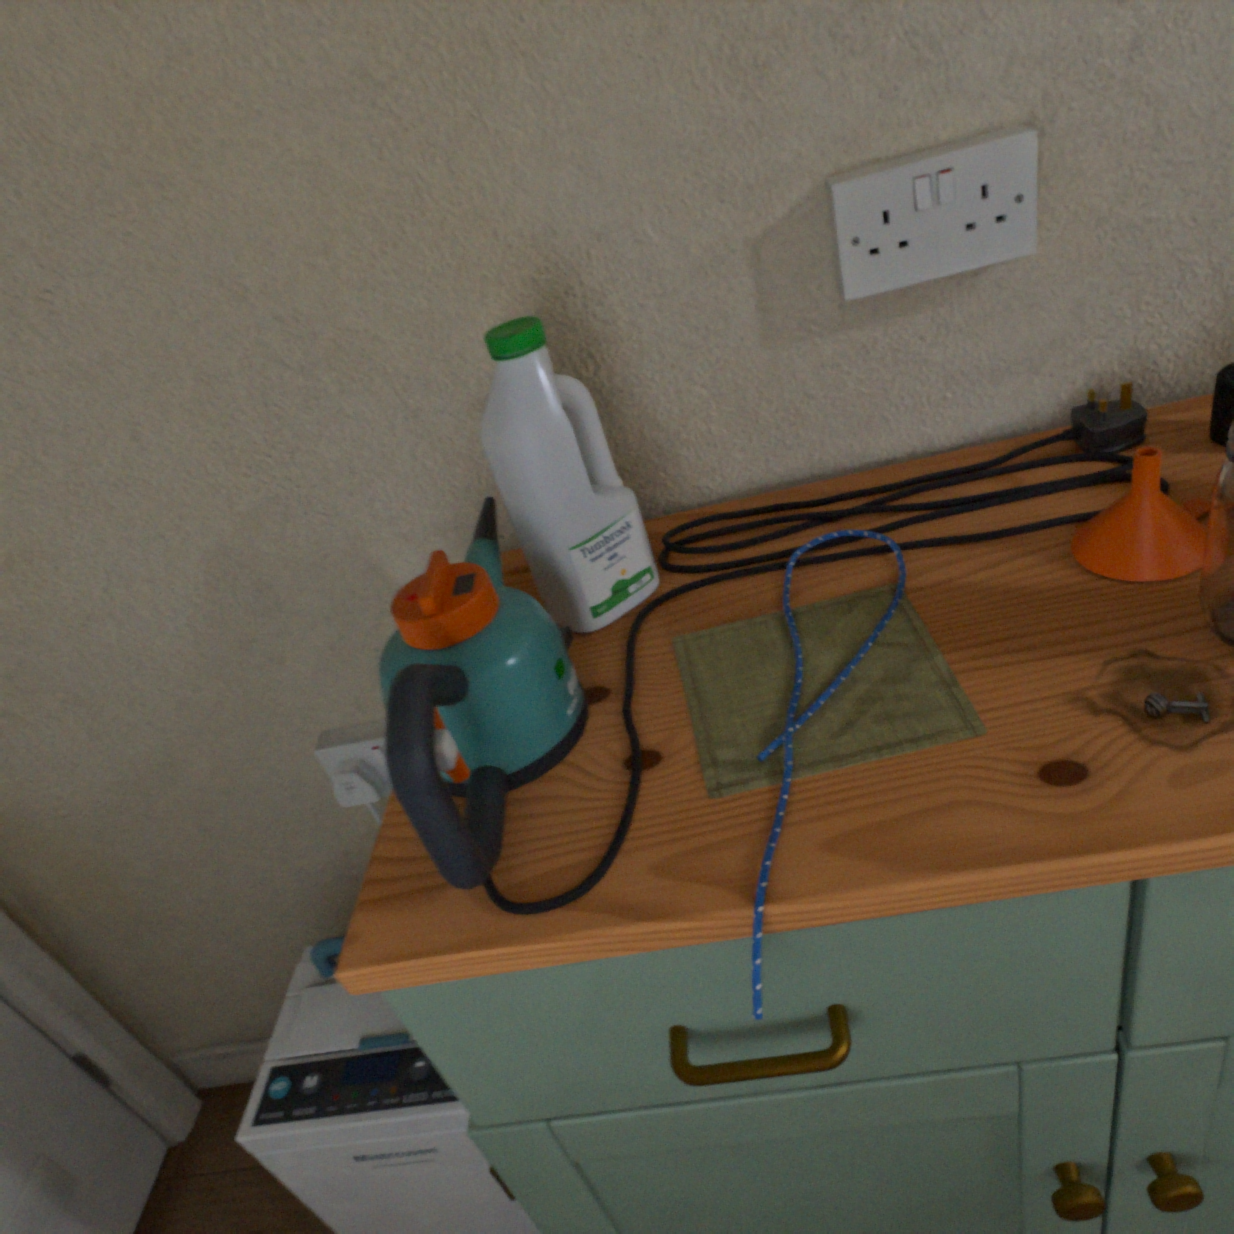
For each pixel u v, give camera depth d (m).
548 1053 0.569
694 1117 0.615
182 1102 1.418
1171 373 0.784
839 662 0.614
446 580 0.585
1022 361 0.779
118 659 0.978
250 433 0.823
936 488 0.758
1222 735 0.489
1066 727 0.521
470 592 0.565
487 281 0.744
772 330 0.765
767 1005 0.536
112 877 1.191
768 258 0.731
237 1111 1.432
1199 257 0.728
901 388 0.794
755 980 0.466
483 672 0.554
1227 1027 0.546
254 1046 1.406
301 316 0.761
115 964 1.304
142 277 0.744
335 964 0.964
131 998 1.355
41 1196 1.161
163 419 0.816
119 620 0.947
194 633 0.956
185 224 0.720
